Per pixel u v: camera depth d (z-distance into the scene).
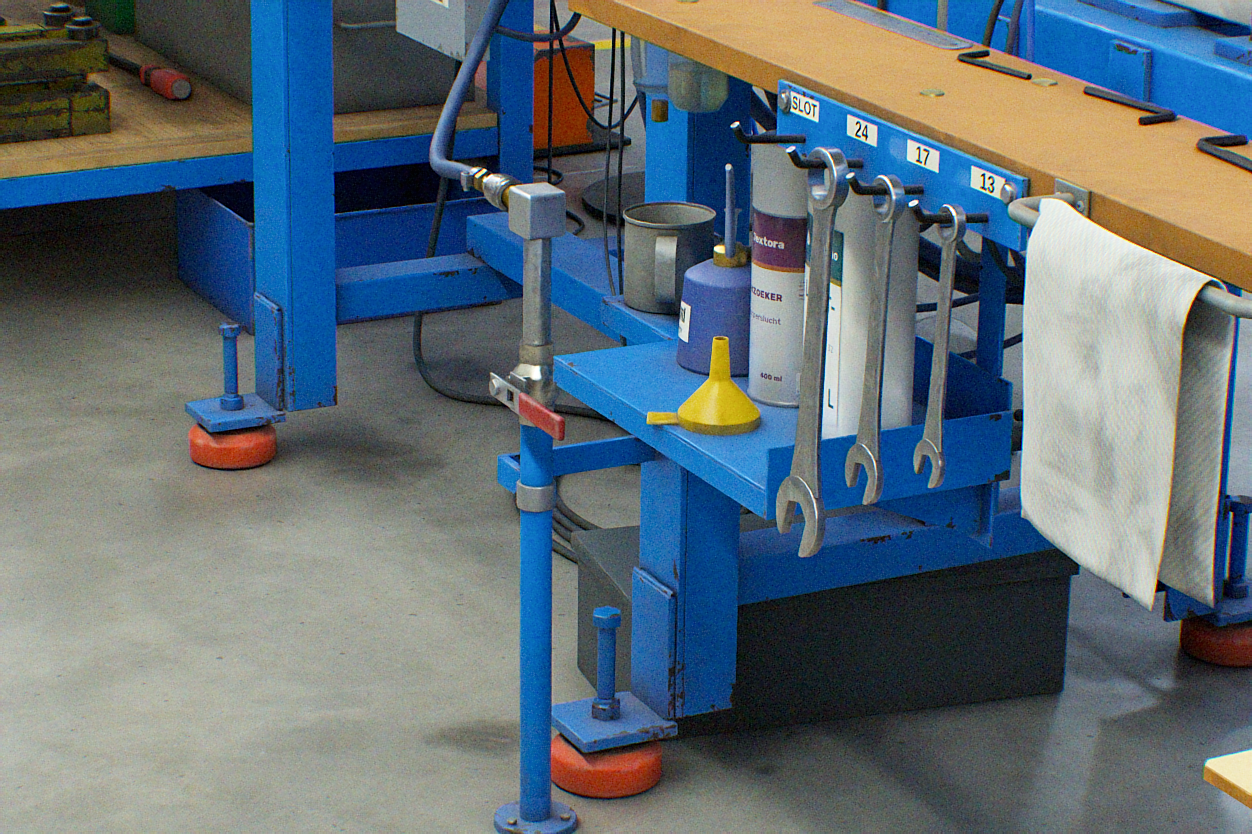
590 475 3.621
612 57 3.174
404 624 3.189
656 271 2.528
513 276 3.642
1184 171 1.827
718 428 2.288
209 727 2.941
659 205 2.618
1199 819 2.781
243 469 3.623
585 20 6.097
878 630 2.963
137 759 2.871
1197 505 1.676
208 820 2.754
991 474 2.264
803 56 2.110
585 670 3.063
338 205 4.438
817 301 2.007
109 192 4.101
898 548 2.889
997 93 2.013
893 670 2.982
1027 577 2.990
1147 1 2.134
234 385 3.629
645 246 2.561
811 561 2.850
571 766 2.805
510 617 3.211
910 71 2.071
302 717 2.967
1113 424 1.681
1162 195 1.772
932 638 2.984
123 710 2.974
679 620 2.793
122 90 4.439
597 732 2.799
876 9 2.268
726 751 2.909
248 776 2.841
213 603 3.234
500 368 3.997
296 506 3.510
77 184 4.078
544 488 2.647
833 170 1.971
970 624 2.992
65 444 3.697
